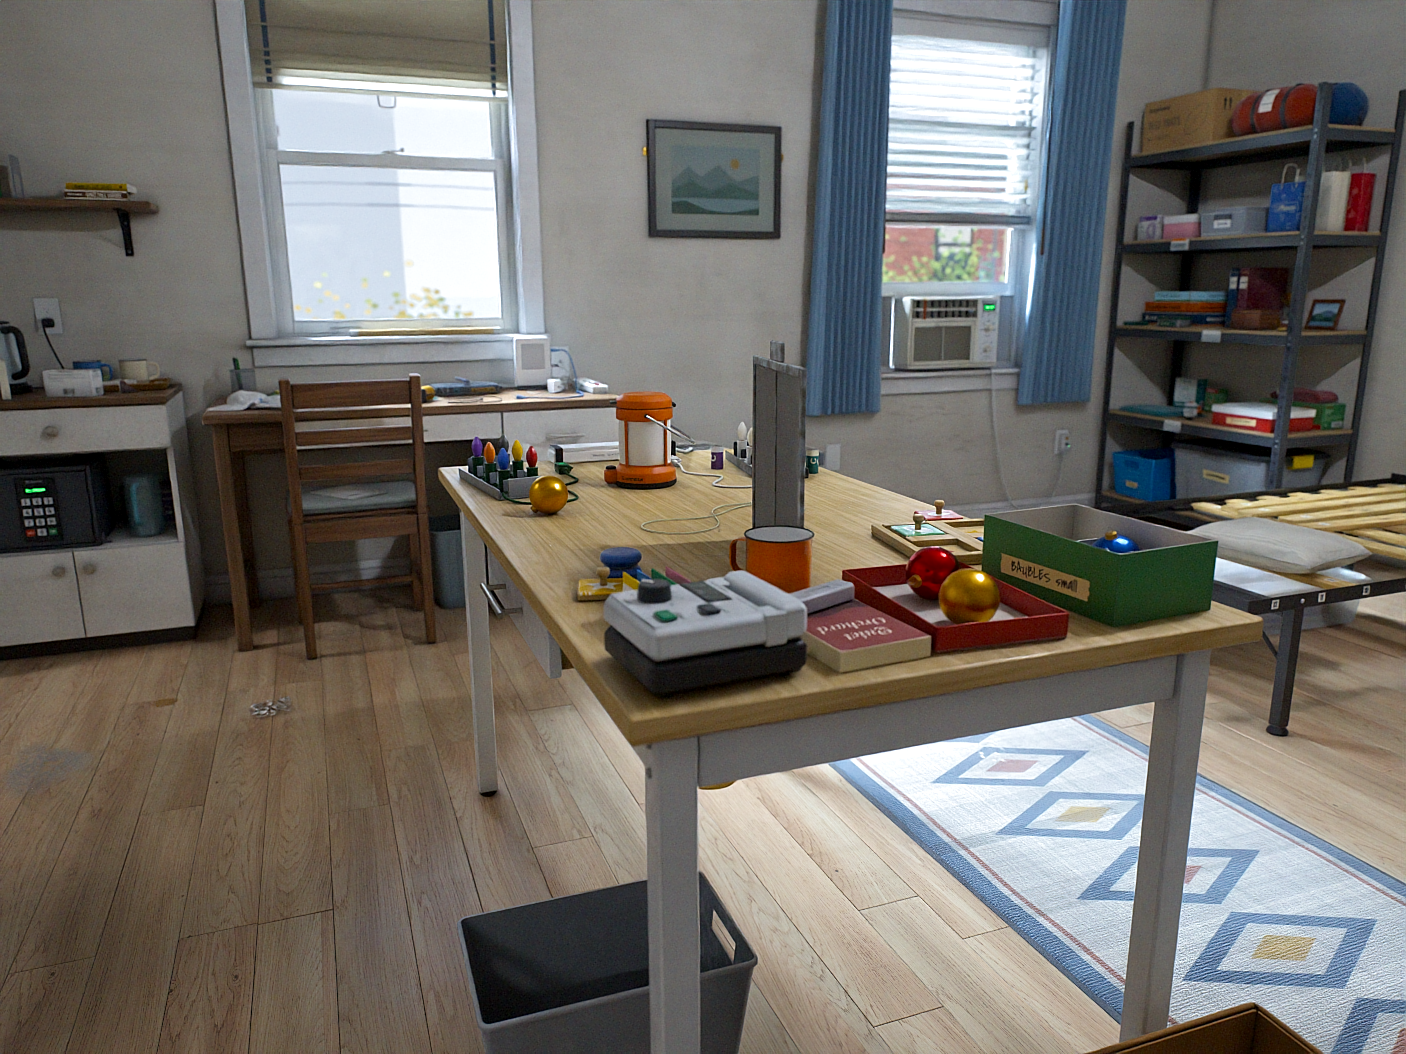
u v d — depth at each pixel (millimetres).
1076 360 4722
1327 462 4364
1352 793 2278
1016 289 4732
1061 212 4505
